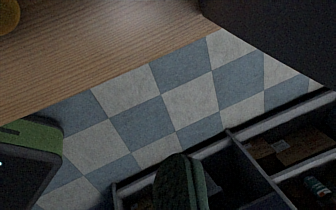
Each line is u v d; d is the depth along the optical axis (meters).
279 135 1.649
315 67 0.127
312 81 1.554
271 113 1.605
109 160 1.398
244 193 1.816
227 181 1.790
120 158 1.417
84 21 0.212
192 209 0.081
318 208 1.454
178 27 0.242
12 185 0.936
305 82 1.539
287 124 1.602
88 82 0.245
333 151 1.278
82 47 0.224
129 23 0.225
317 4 0.111
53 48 0.217
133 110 1.244
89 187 1.475
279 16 0.136
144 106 1.252
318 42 0.119
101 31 0.221
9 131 0.897
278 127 1.592
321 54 0.120
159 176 0.106
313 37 0.120
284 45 0.142
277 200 1.148
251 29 0.166
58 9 0.202
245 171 1.542
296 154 1.559
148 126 1.342
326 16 0.110
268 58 1.331
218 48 1.191
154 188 0.104
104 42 0.228
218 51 1.201
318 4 0.111
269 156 1.499
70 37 0.216
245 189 1.767
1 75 0.218
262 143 1.556
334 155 1.288
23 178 0.933
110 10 0.214
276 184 1.296
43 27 0.206
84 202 1.539
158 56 0.254
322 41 0.117
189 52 1.151
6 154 0.851
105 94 1.139
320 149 1.537
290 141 1.634
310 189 1.281
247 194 1.780
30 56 0.216
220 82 1.322
